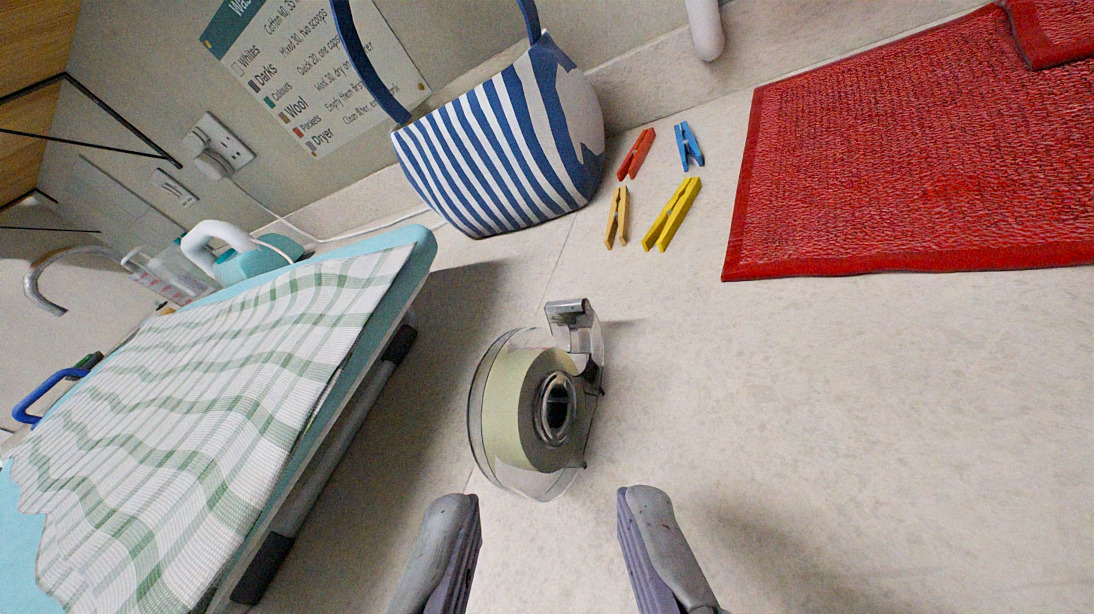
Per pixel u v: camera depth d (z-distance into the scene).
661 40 0.338
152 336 0.515
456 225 0.387
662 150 0.348
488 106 0.283
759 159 0.264
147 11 0.501
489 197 0.347
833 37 0.301
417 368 0.310
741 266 0.211
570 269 0.297
